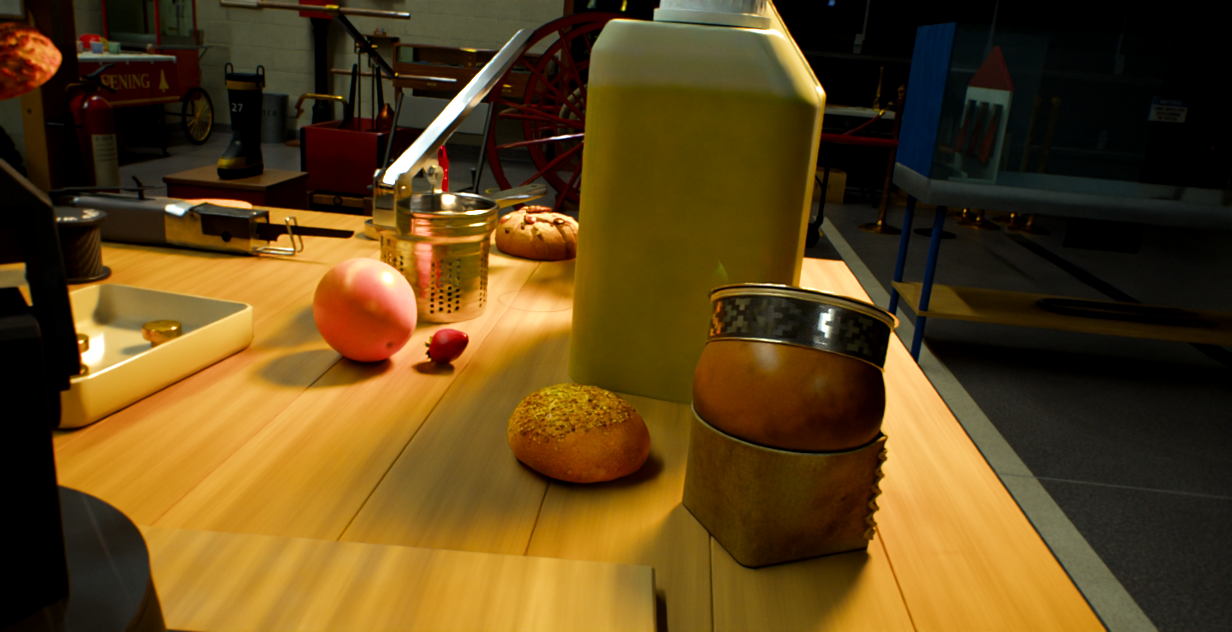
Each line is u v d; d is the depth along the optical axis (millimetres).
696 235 535
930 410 588
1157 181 7778
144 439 460
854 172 7966
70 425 461
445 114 691
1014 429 2880
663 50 513
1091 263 5666
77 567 197
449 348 583
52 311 179
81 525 213
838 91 7788
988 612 371
